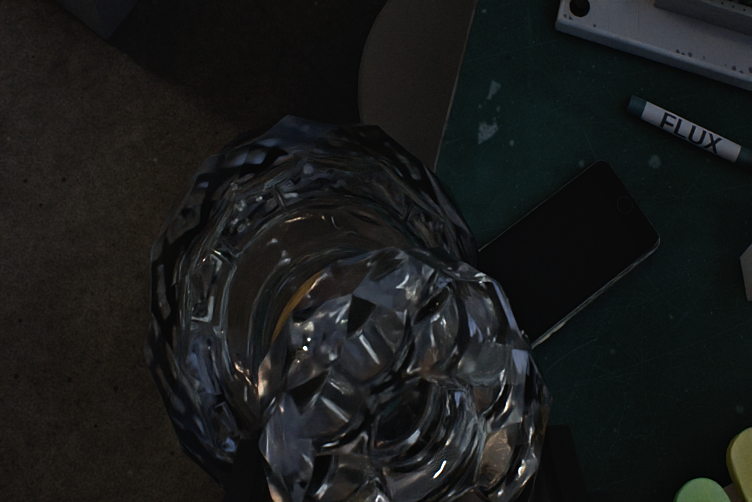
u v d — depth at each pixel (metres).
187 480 1.483
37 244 1.573
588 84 0.821
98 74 1.654
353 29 1.690
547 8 0.839
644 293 0.775
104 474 1.481
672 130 0.804
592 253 0.774
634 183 0.799
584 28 0.820
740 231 0.791
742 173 0.804
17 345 1.529
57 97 1.641
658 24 0.822
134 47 1.669
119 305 1.550
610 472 0.737
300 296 0.275
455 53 1.164
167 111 1.640
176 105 1.643
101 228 1.583
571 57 0.827
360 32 1.689
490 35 0.831
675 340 0.766
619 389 0.754
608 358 0.760
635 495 0.733
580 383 0.754
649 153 0.806
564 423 0.746
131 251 1.574
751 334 0.769
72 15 1.681
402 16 1.175
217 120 1.638
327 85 1.661
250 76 1.661
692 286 0.778
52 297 1.551
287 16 1.693
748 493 0.677
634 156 0.805
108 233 1.581
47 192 1.596
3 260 1.564
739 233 0.790
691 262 0.783
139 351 1.532
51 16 1.680
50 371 1.520
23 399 1.507
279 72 1.664
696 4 0.810
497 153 0.803
